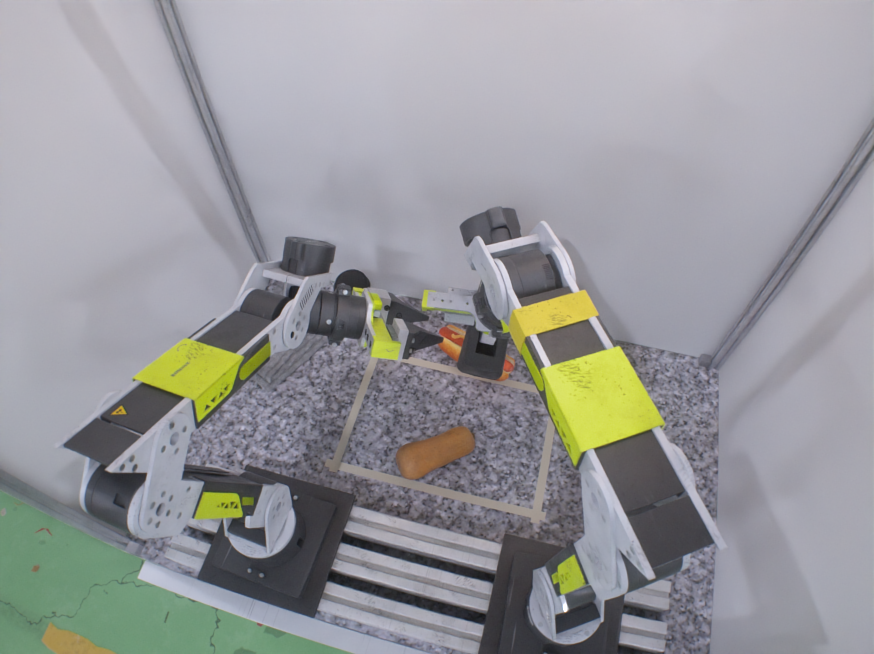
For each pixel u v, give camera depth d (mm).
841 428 569
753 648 633
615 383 423
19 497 594
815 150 628
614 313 988
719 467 904
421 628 744
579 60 624
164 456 436
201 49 732
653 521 361
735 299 877
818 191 673
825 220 683
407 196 879
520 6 588
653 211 778
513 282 483
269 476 857
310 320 674
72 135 594
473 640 741
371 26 651
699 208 751
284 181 919
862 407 537
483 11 603
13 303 565
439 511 875
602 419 405
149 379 473
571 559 484
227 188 937
